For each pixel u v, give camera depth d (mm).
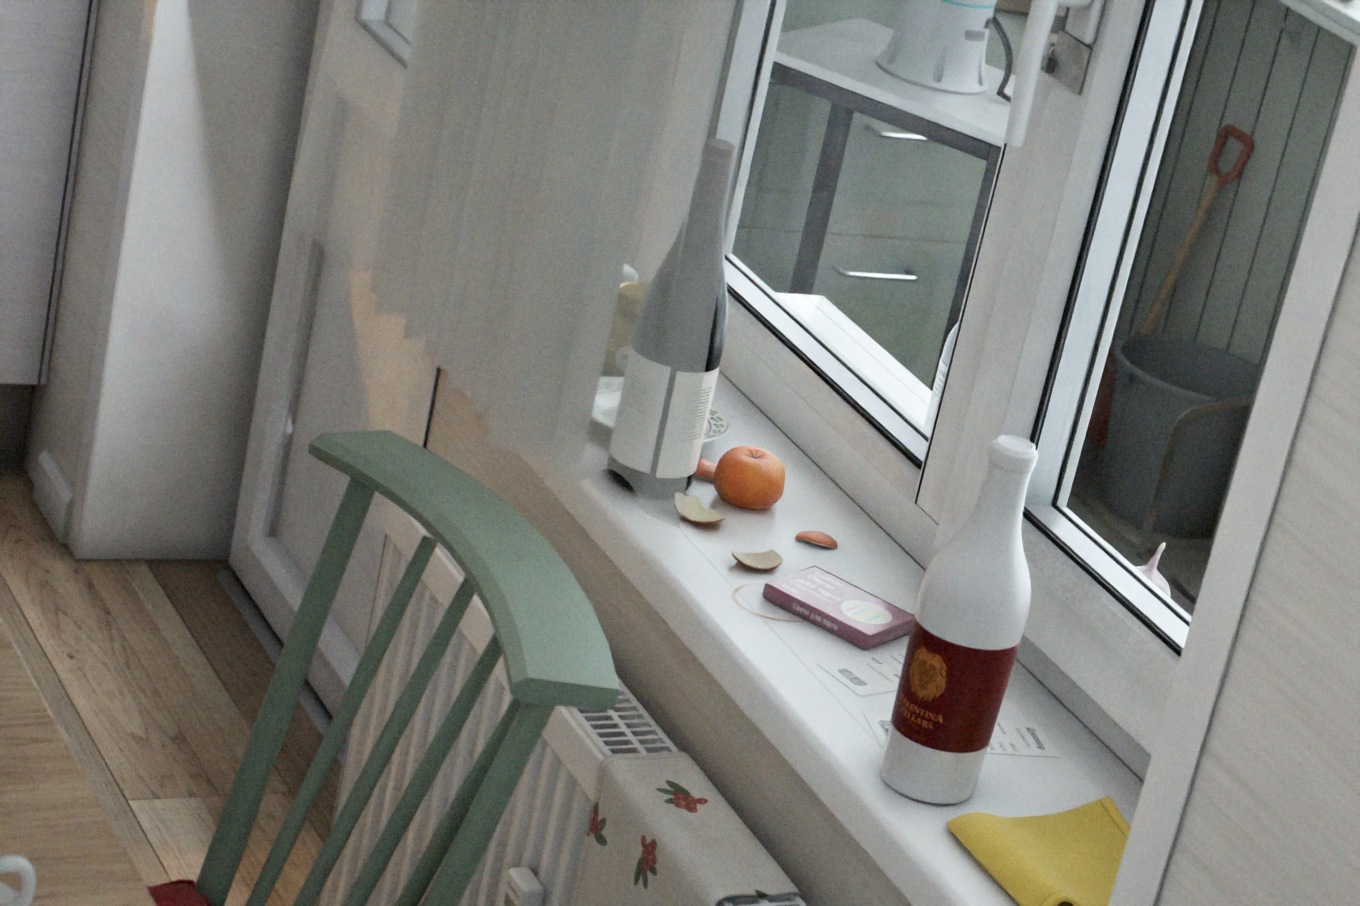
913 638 2265
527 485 2882
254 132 3881
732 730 2555
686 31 3060
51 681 3707
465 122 3500
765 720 2403
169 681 3786
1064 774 2406
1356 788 1897
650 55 3101
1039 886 2180
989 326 2573
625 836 2476
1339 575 1910
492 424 2947
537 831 2628
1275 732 1962
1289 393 1943
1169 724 2049
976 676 2255
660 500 2676
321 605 2484
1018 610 2250
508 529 2374
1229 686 2002
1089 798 2379
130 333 3911
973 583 2230
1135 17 2425
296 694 2501
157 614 3935
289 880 3451
